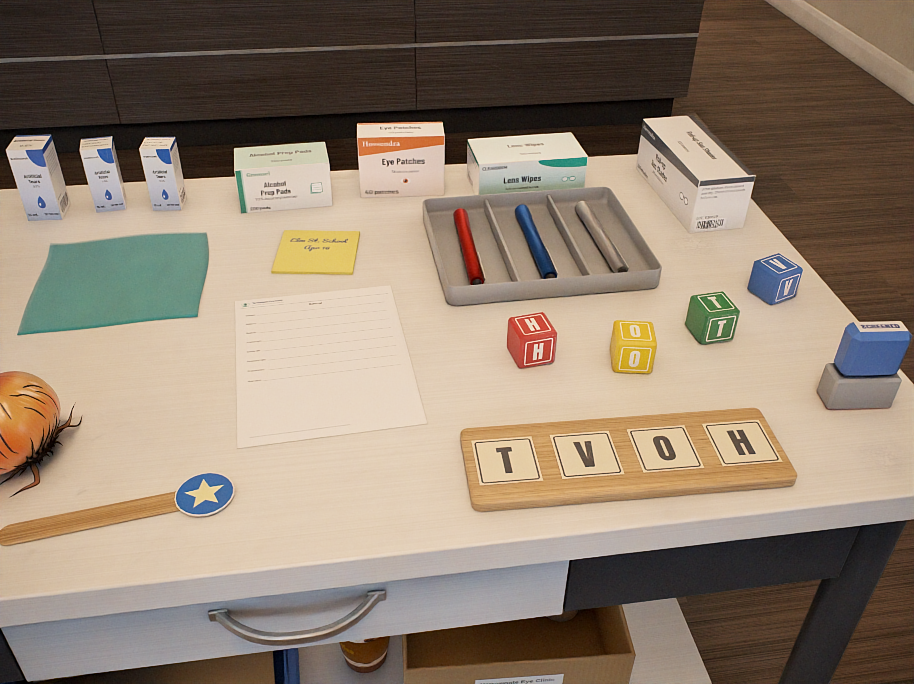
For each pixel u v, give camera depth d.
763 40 3.678
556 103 2.885
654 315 0.781
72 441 0.643
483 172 0.920
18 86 2.555
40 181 0.870
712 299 0.746
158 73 2.594
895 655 1.374
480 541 0.575
